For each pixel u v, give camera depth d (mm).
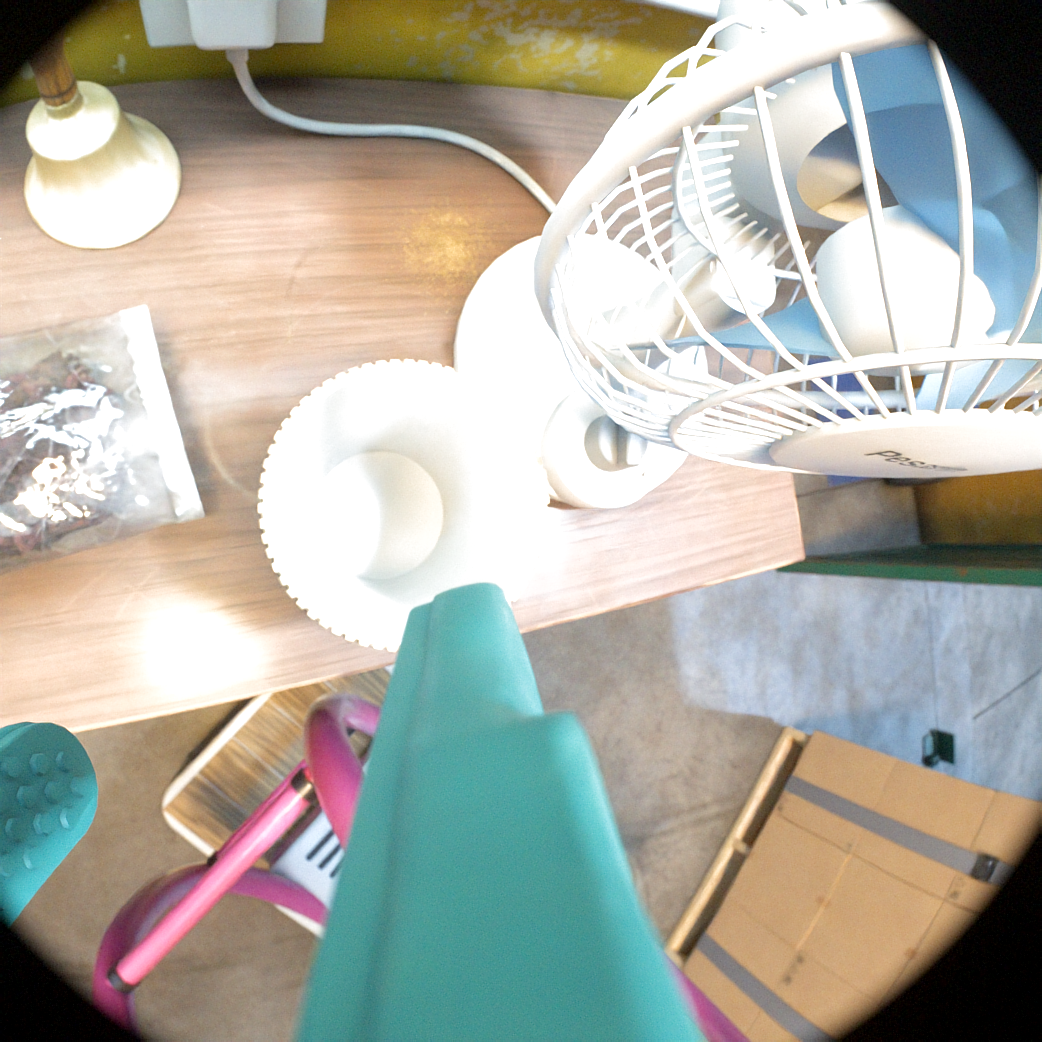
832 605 1671
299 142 296
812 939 1117
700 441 166
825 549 1673
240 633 275
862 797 1247
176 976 1063
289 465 198
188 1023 1056
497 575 219
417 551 301
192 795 943
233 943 1109
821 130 137
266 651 278
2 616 241
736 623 1552
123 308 265
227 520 276
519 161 337
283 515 199
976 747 1900
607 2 282
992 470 144
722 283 204
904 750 1757
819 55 67
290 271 292
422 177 317
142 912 570
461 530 278
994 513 1566
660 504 353
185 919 467
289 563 185
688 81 80
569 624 1395
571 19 293
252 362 284
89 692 251
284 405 288
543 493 209
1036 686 2067
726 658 1535
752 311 93
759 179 167
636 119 90
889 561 1375
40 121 204
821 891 1175
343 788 466
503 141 335
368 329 303
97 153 221
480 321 304
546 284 148
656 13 293
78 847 1030
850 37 63
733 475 372
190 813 939
